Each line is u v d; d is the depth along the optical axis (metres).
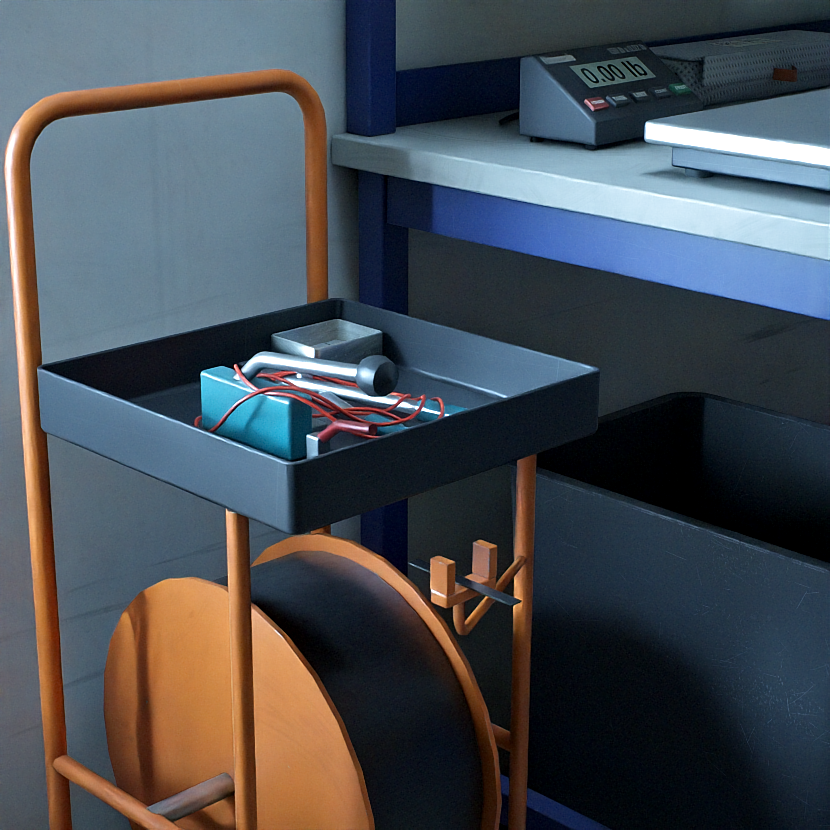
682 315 2.400
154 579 1.847
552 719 1.971
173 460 1.419
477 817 1.627
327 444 1.430
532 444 1.500
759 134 1.565
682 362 2.425
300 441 1.447
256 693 1.581
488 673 2.280
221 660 1.610
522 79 1.819
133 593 1.831
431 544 2.143
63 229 1.669
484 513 2.200
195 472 1.400
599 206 1.628
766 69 2.121
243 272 1.836
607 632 1.874
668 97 1.879
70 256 1.681
